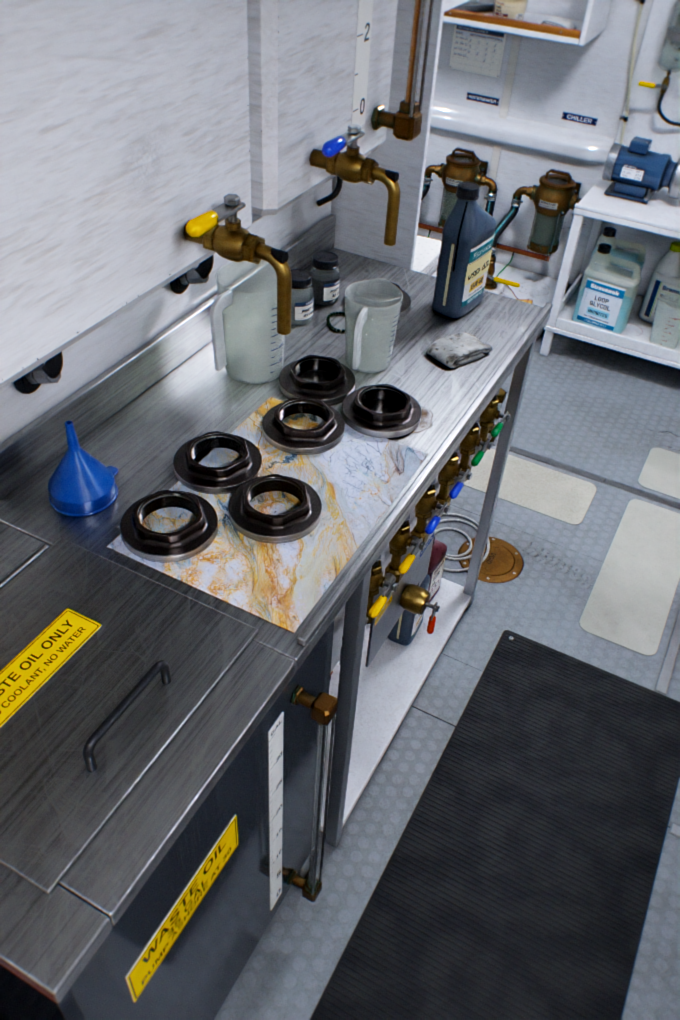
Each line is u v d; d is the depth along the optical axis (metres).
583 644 2.078
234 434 1.230
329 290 1.516
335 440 1.213
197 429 1.236
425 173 3.237
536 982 1.488
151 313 1.271
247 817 1.118
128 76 0.642
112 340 1.210
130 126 0.664
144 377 1.287
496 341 1.475
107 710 0.860
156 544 1.032
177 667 0.905
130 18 0.623
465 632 2.086
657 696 1.967
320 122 0.928
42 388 1.115
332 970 1.488
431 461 1.190
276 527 1.065
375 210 1.664
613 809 1.746
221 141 0.778
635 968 1.519
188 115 0.722
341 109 0.961
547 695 1.952
